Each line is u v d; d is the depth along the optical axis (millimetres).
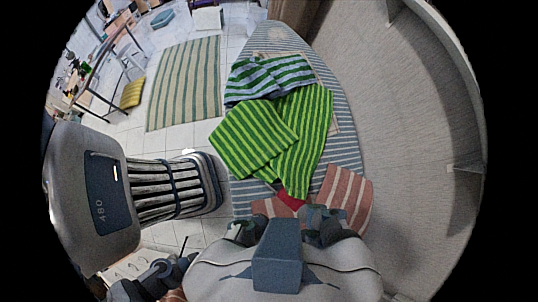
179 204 517
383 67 231
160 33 1279
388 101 250
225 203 1007
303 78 298
